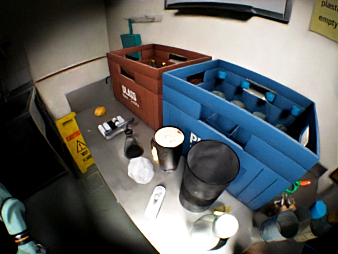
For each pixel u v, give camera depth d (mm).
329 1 146
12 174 905
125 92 611
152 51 766
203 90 291
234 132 441
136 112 617
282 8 274
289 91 361
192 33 602
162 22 694
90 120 618
